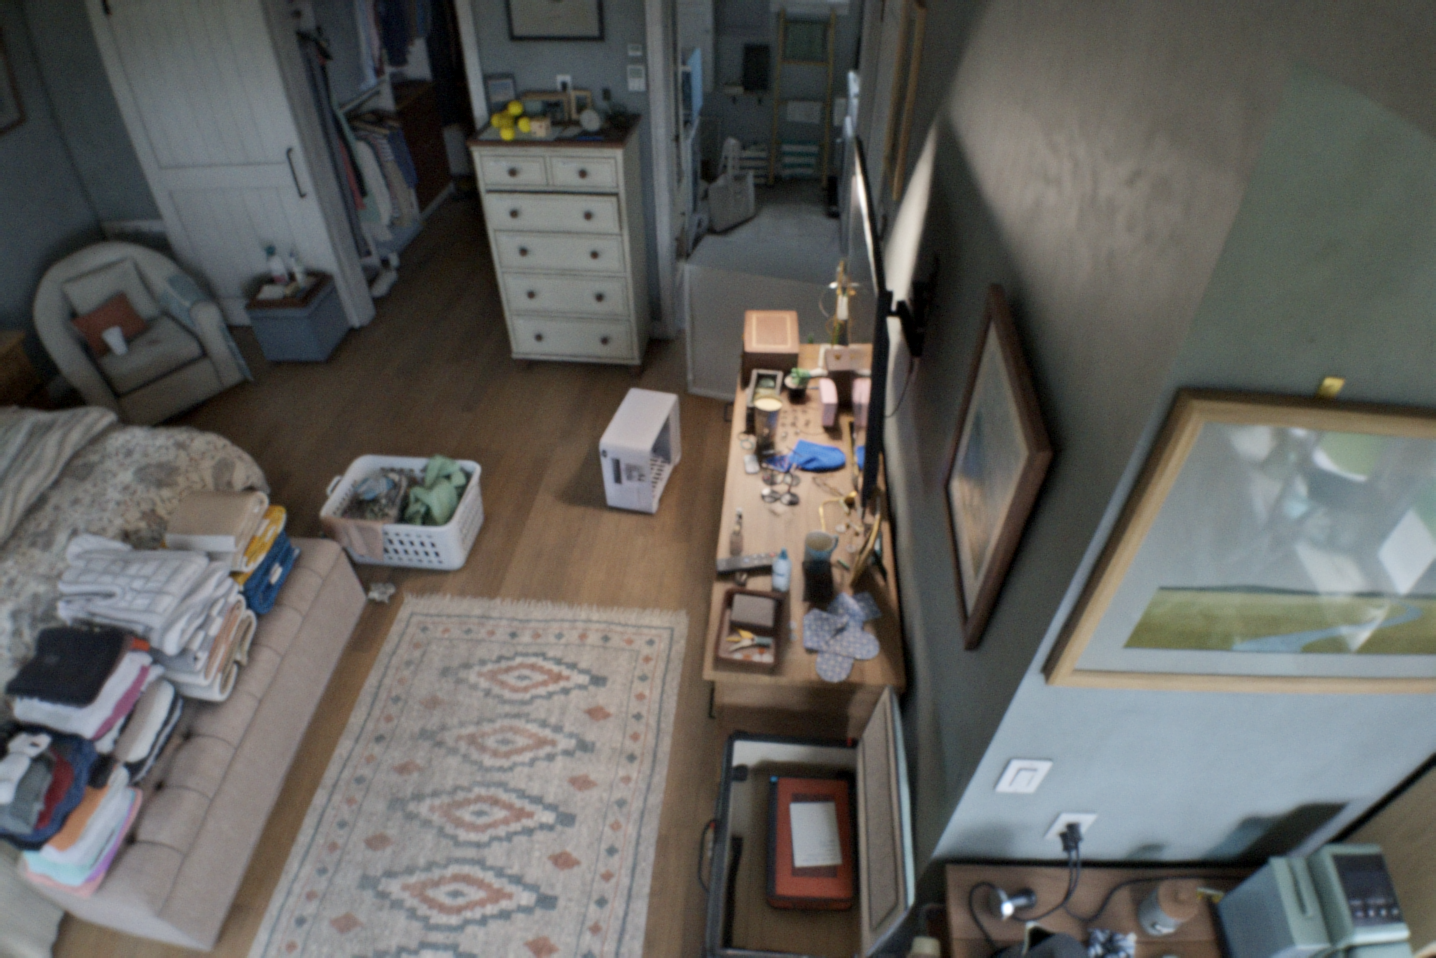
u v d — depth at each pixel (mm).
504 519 3417
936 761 1571
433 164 5781
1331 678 1019
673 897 2244
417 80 5583
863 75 3542
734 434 2525
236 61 3540
